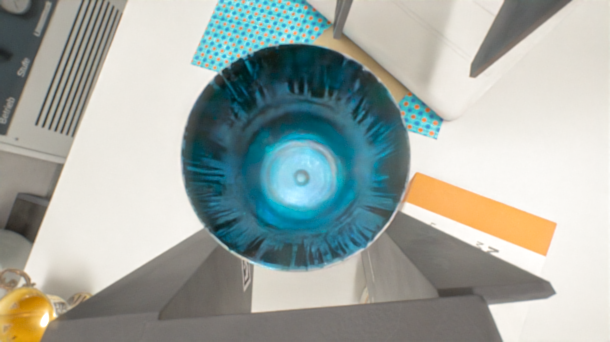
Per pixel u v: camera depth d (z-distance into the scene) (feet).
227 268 0.318
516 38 0.593
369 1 1.345
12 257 3.037
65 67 2.527
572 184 1.253
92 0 2.617
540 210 1.257
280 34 1.592
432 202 0.959
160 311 0.178
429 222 0.951
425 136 1.386
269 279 1.398
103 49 2.806
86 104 2.767
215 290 0.275
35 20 2.249
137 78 1.706
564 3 0.505
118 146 1.653
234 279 0.342
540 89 1.335
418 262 0.217
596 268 1.191
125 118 1.675
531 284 0.178
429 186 0.968
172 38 1.710
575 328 1.170
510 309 0.875
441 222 0.945
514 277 0.186
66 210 1.642
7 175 3.987
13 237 3.240
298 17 1.590
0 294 2.818
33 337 1.368
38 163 4.313
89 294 1.525
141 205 1.571
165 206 1.547
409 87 1.313
